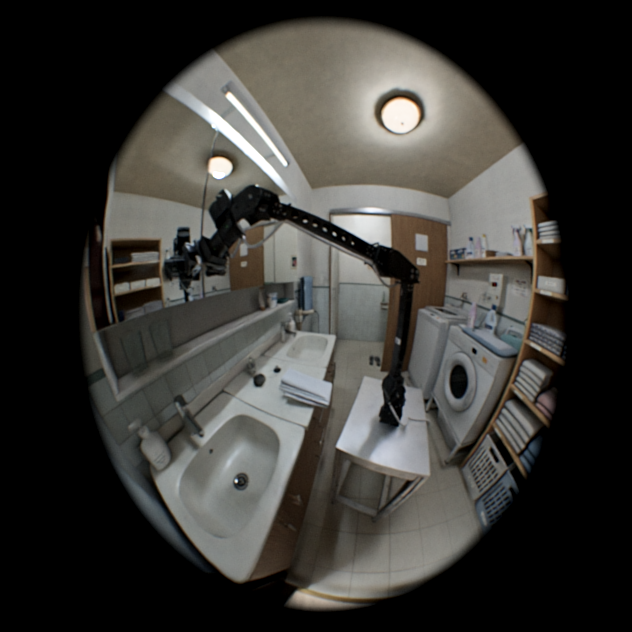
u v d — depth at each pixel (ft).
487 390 1.431
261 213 0.853
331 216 5.707
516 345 1.184
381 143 2.633
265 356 2.849
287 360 2.758
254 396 1.776
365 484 2.206
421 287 5.254
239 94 0.585
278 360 2.739
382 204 5.050
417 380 4.688
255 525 0.431
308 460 1.739
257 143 1.858
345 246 1.082
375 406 1.838
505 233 1.506
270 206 0.892
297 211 0.935
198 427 0.860
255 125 1.108
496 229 1.827
